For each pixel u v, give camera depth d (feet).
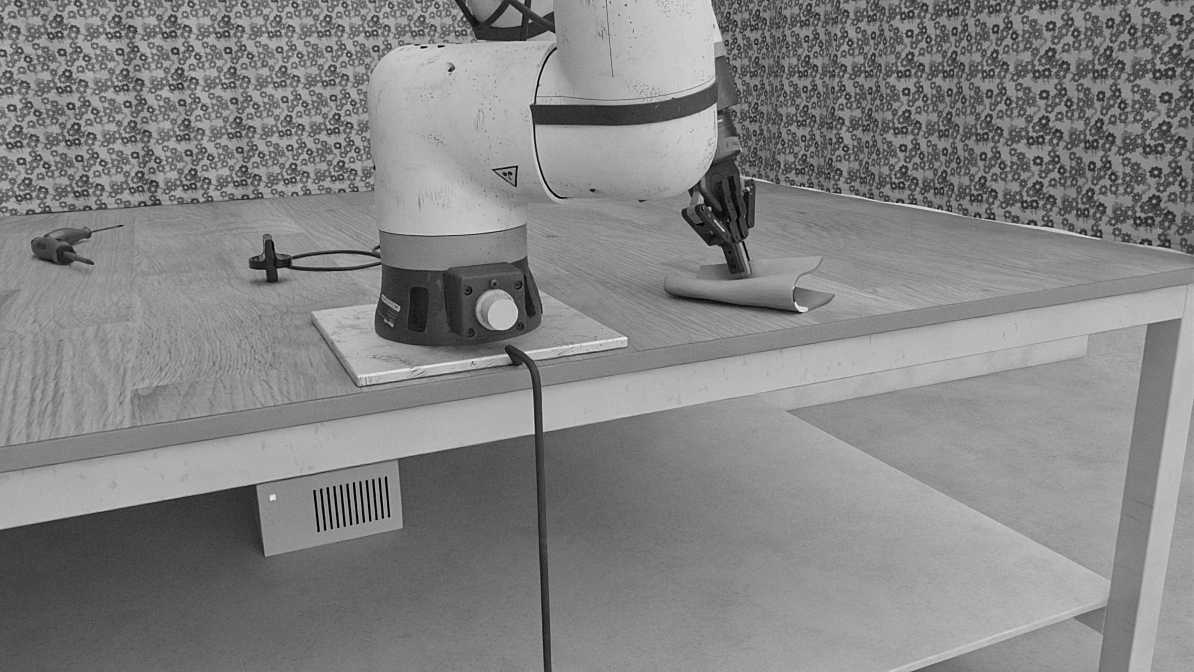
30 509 2.261
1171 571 6.054
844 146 5.894
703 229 3.354
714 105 2.547
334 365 2.720
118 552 4.931
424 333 2.765
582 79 2.433
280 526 4.847
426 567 4.721
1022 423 8.542
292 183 6.395
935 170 5.277
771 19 6.458
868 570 4.611
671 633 4.134
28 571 4.759
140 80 5.897
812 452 6.012
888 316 3.161
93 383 2.604
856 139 5.821
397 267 2.790
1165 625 5.484
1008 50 4.681
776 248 4.288
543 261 4.106
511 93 2.528
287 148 6.331
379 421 2.562
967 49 4.936
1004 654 5.247
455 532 5.071
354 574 4.669
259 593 4.517
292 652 4.053
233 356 2.825
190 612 4.369
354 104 6.427
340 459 2.543
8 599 4.508
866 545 4.849
